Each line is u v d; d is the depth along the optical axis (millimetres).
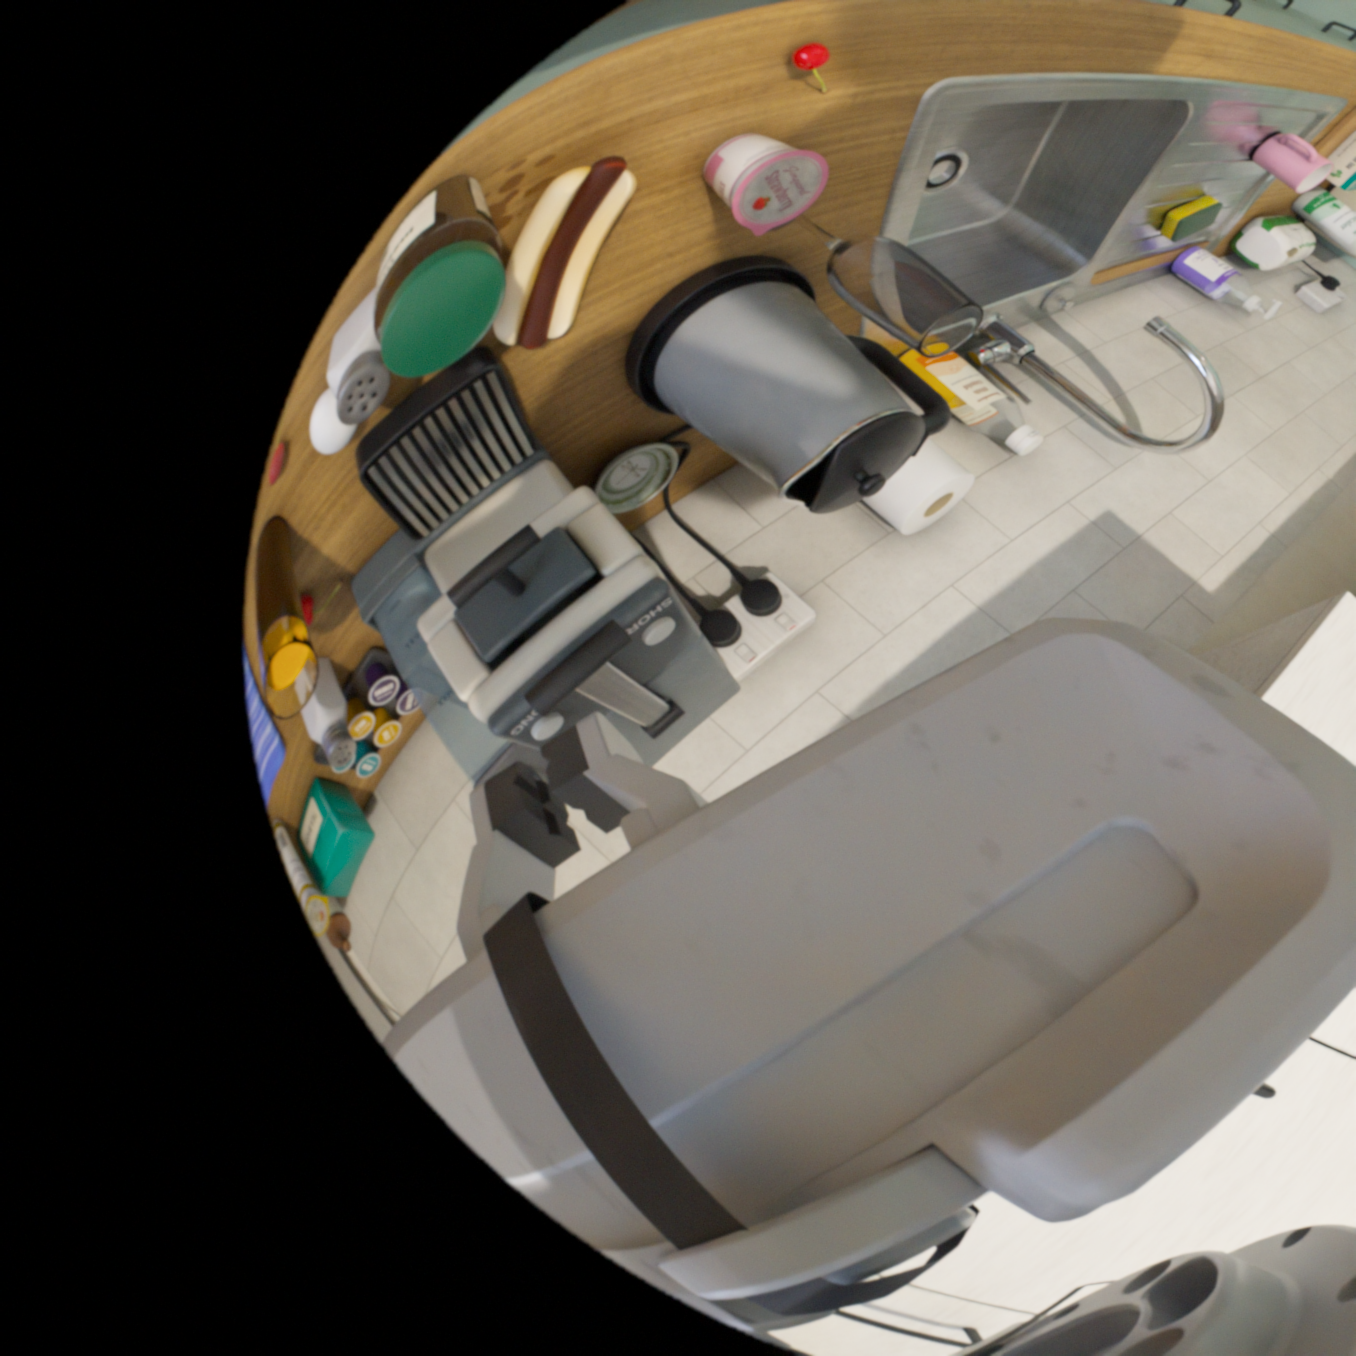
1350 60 564
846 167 333
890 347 650
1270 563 920
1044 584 747
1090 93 413
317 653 155
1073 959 61
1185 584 840
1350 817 68
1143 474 868
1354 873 62
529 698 183
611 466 402
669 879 58
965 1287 191
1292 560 953
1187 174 715
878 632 639
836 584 632
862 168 347
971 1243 217
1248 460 970
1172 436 916
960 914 62
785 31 154
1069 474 812
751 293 352
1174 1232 272
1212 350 1026
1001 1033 54
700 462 546
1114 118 584
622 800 80
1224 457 949
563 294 210
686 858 61
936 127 349
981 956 61
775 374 360
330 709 156
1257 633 621
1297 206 1077
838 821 69
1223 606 857
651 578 252
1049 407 832
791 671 583
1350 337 1249
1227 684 88
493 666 199
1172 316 1013
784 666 581
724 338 343
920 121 329
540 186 134
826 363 380
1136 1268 245
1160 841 73
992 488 755
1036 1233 238
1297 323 1176
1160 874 71
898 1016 53
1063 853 70
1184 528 869
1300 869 64
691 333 335
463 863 331
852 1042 50
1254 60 479
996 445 776
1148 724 84
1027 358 782
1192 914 65
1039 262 792
